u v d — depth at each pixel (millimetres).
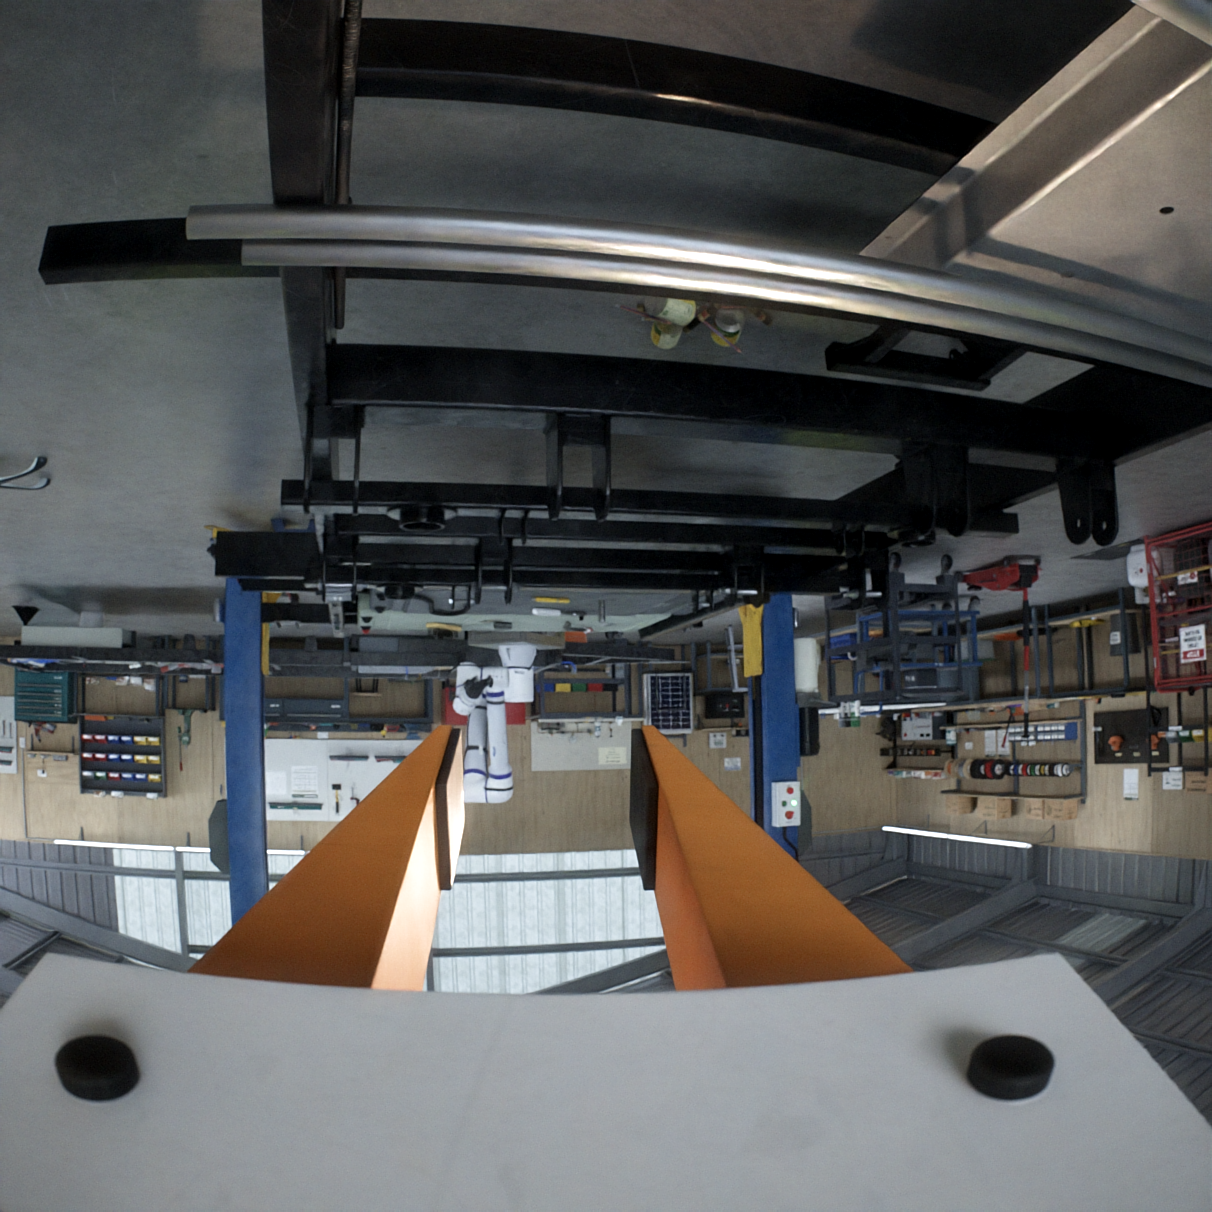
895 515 2116
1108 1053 56
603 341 2706
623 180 1848
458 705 4679
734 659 10042
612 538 2497
